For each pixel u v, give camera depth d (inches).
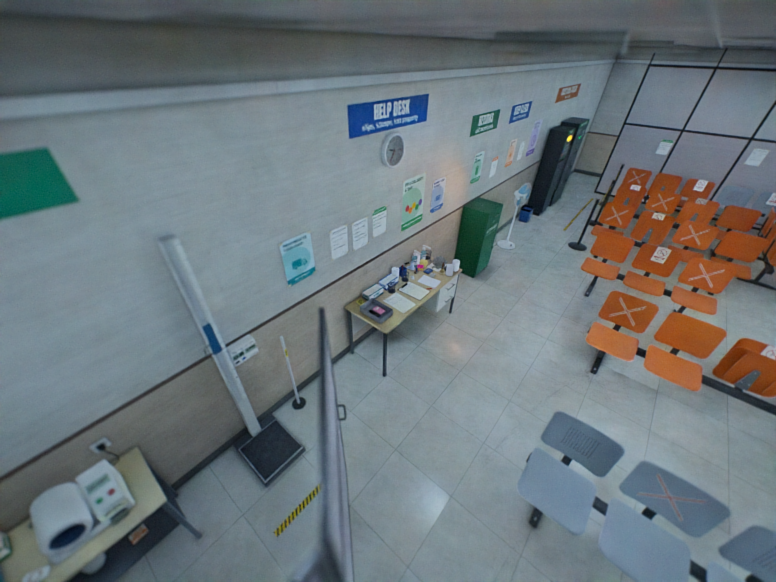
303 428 122.37
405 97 112.00
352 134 100.59
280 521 98.45
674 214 288.88
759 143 244.64
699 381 121.26
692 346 128.76
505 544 94.82
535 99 202.74
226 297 89.90
